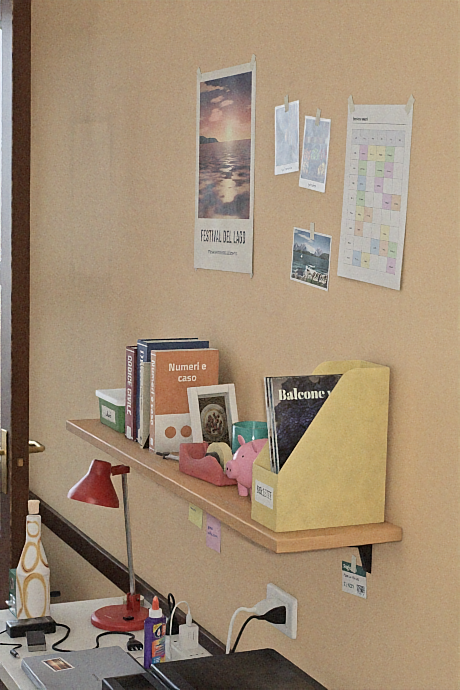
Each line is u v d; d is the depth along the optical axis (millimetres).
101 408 3027
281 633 2593
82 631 2998
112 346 3452
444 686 2072
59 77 3802
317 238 2409
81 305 3678
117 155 3374
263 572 2659
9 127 3399
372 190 2225
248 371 2696
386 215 2187
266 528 2147
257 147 2627
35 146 4044
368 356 2256
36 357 4101
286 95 2504
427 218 2077
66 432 3840
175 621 2876
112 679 2352
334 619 2393
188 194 2956
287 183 2513
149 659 2759
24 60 3378
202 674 2345
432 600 2096
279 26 2524
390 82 2166
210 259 2851
